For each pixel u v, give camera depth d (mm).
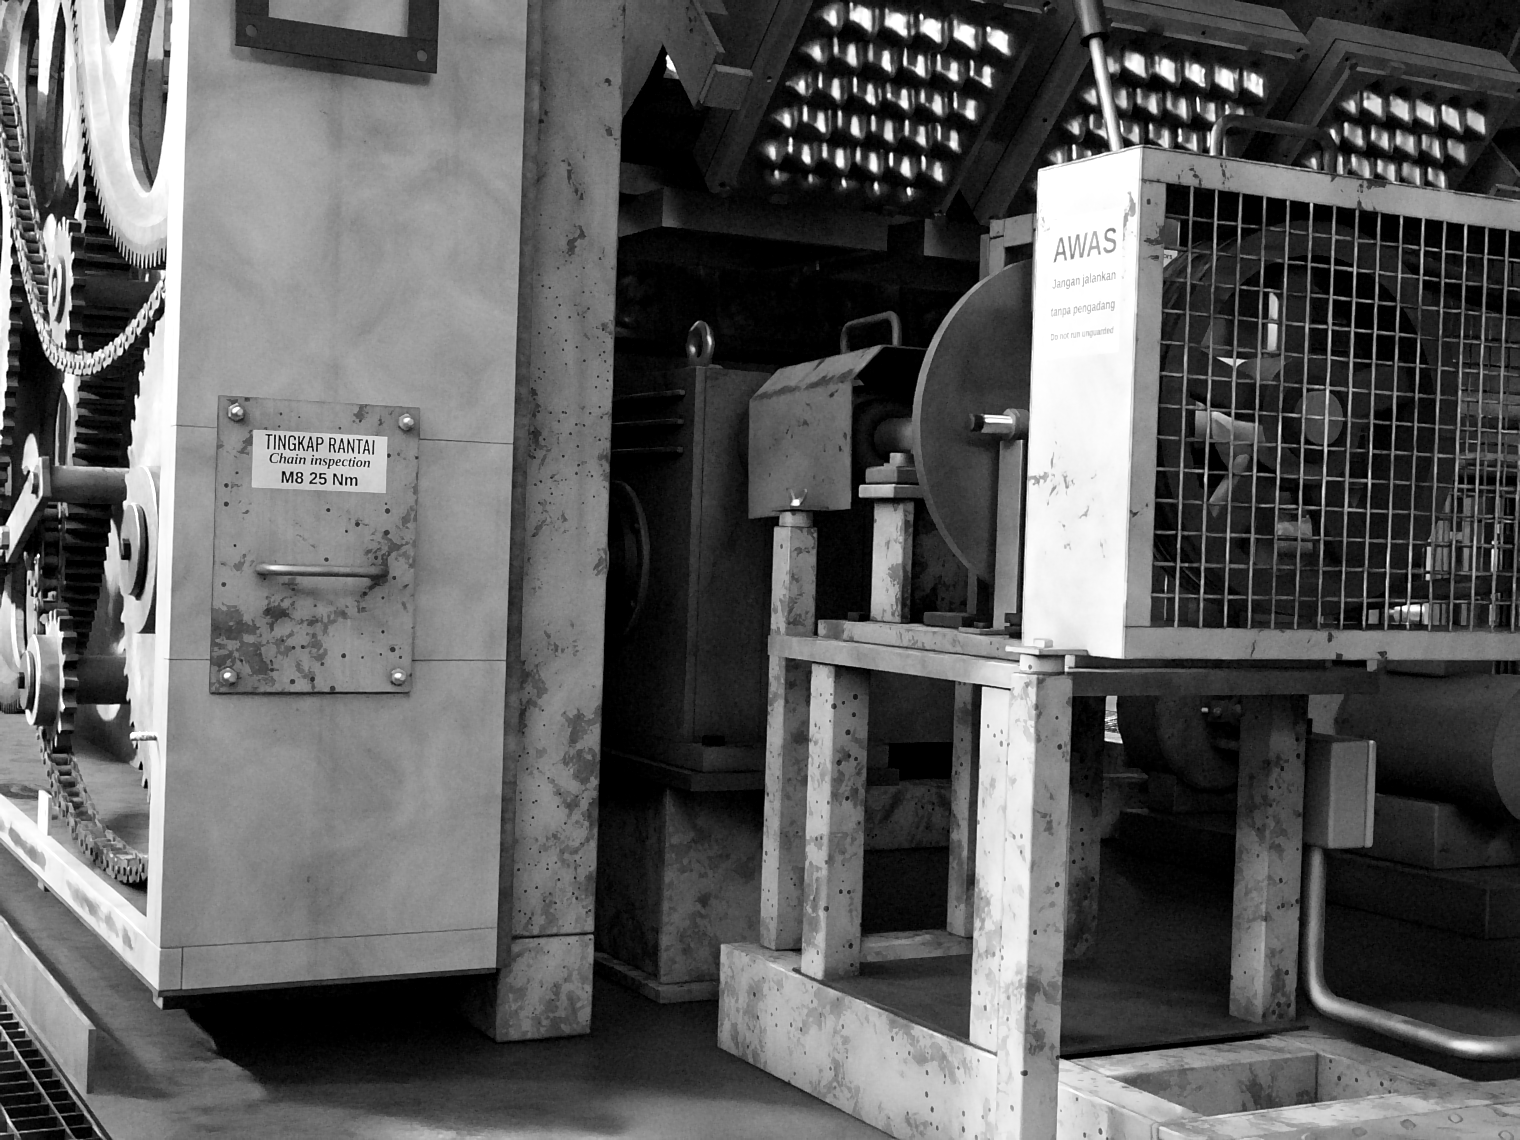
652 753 2243
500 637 1916
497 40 1898
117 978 2207
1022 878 1443
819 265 3124
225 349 1791
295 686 1821
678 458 2204
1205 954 2545
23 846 2426
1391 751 2902
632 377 2313
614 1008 2146
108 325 2997
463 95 1885
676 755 2191
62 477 2681
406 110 1860
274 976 1827
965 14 2478
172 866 1782
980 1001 1615
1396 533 1562
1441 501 1578
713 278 3490
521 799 1984
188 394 1777
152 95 4002
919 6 2434
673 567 2208
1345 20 3289
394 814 1873
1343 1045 1669
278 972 1828
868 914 2738
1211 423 1589
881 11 2438
